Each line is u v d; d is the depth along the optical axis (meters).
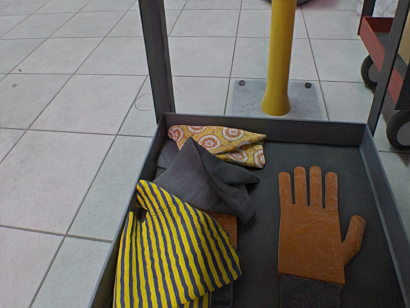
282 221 0.445
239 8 1.513
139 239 0.442
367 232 0.437
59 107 0.989
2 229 0.659
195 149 0.484
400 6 0.428
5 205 0.707
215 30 1.337
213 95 0.976
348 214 0.462
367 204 0.472
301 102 0.901
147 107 0.953
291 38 0.765
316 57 1.112
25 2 1.879
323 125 0.560
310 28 1.296
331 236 0.422
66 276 0.574
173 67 1.124
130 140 0.846
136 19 1.499
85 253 0.607
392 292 0.374
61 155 0.821
